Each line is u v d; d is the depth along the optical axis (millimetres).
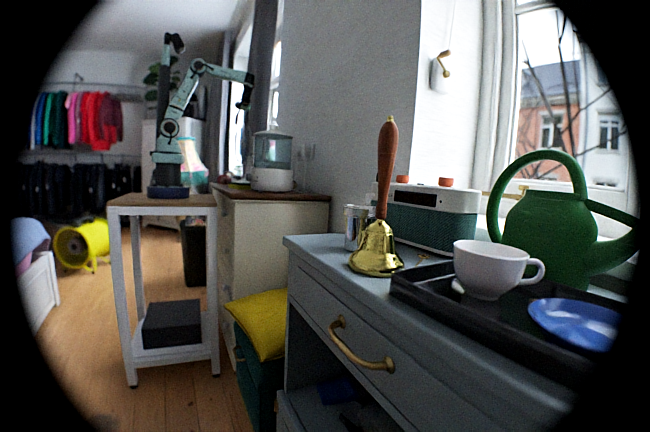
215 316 1116
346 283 386
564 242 352
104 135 3520
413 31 765
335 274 413
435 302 276
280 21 2522
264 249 1076
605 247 318
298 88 1527
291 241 576
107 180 3709
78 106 3275
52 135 3143
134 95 3730
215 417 950
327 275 435
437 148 845
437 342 248
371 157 960
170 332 1105
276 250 1101
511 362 208
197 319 1185
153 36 3326
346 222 519
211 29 3207
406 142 812
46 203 3238
